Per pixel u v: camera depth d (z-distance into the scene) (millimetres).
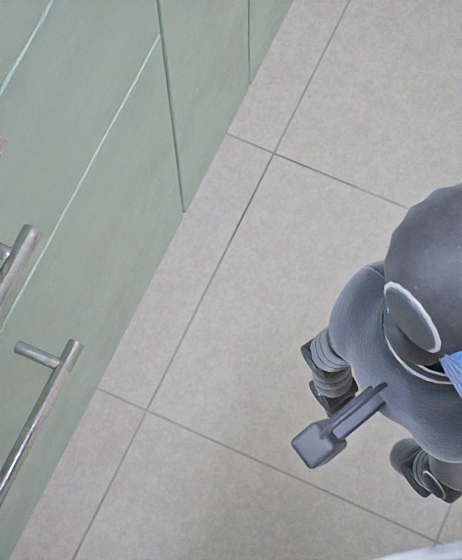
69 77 936
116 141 1098
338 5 1612
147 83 1114
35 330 1098
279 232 1524
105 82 1013
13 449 1037
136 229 1268
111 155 1100
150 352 1483
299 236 1522
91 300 1220
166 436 1454
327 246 1518
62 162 994
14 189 923
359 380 755
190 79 1234
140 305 1500
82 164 1039
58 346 1180
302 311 1495
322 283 1504
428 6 1610
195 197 1539
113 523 1426
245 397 1465
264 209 1533
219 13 1236
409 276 616
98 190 1105
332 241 1520
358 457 1443
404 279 619
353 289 752
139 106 1118
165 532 1422
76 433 1457
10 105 857
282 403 1463
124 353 1483
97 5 932
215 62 1294
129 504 1432
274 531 1420
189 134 1311
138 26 1033
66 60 918
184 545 1417
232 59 1352
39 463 1281
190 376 1474
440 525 1419
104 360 1356
